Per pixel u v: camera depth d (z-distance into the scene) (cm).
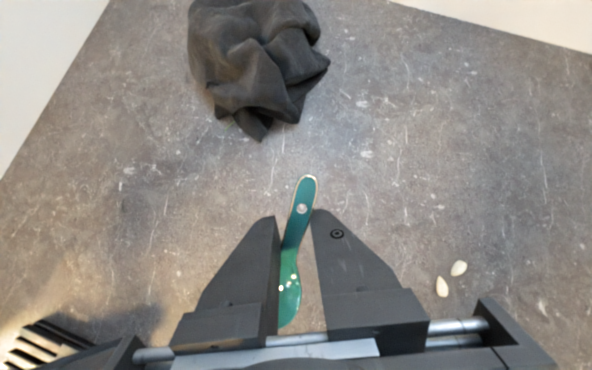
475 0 41.6
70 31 44.7
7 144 41.5
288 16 33.1
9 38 37.2
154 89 44.9
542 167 39.2
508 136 40.5
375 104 42.6
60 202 41.0
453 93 42.5
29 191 41.7
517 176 39.1
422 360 6.2
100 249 39.2
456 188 39.1
